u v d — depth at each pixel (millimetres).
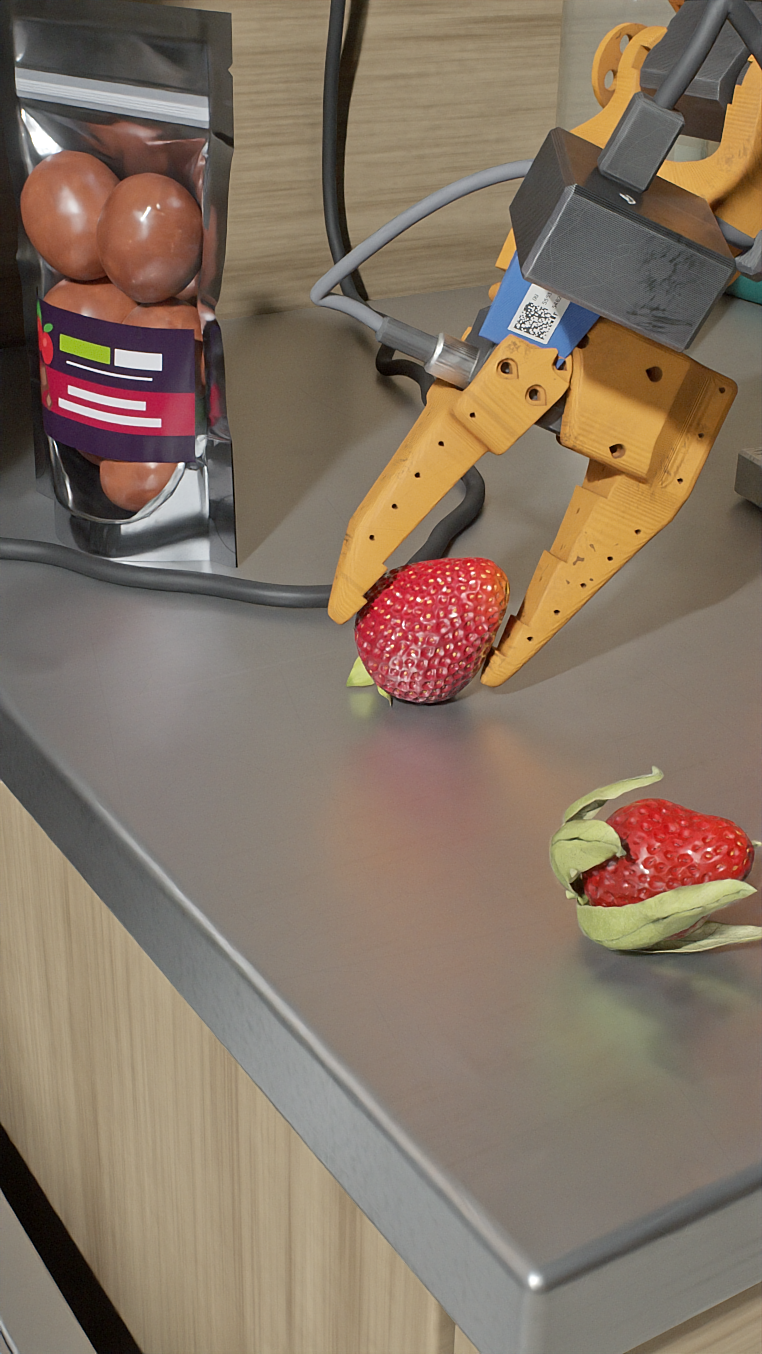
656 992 353
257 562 558
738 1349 354
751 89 414
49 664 487
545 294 414
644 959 363
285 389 733
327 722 458
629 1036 340
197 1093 413
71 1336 472
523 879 390
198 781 428
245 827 409
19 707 463
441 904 381
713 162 425
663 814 357
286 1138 371
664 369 430
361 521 444
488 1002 349
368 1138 323
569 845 351
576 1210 296
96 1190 507
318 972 357
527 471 643
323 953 363
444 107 861
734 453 667
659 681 484
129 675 481
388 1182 319
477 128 876
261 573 550
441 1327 330
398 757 441
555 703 470
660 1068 331
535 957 363
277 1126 374
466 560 449
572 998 350
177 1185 442
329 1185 356
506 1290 288
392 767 436
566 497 619
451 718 461
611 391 429
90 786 425
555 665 492
